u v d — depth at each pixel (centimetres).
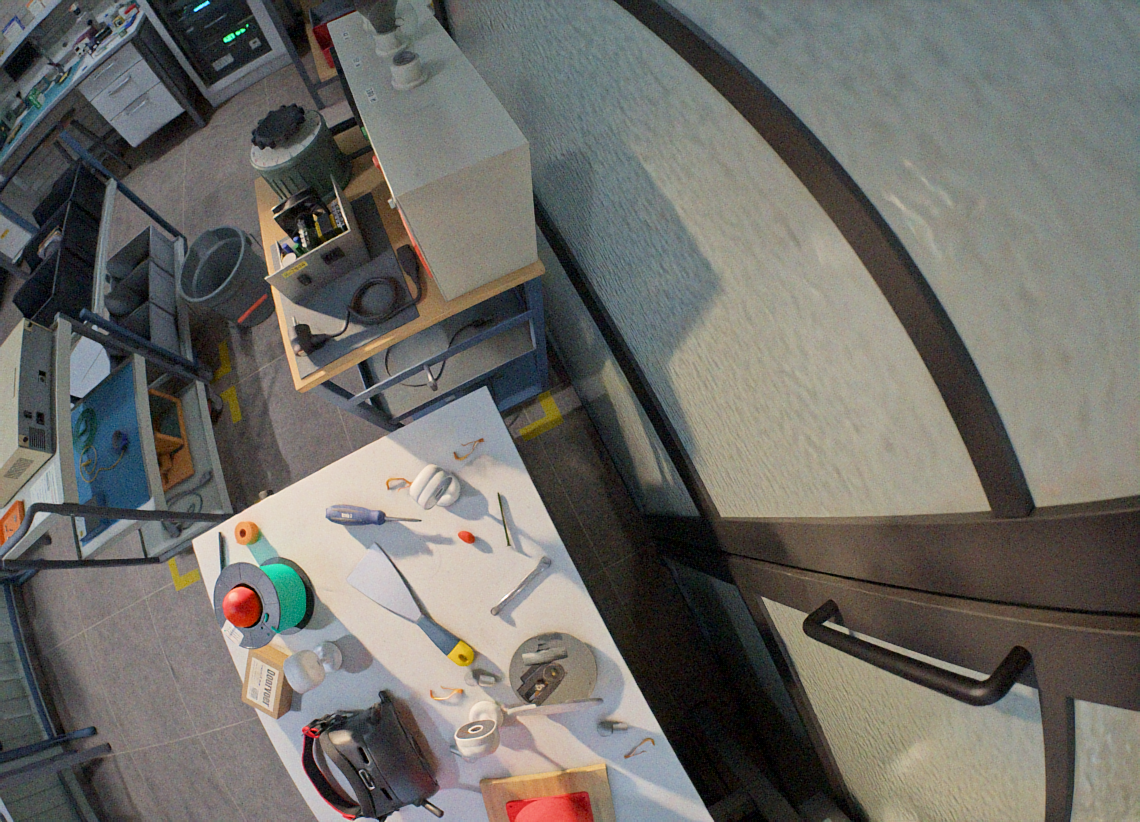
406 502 62.0
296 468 133.7
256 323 144.0
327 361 58.7
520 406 140.1
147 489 85.5
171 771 101.7
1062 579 13.4
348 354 59.2
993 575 18.5
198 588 122.1
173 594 120.7
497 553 60.7
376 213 64.8
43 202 77.1
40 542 113.0
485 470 63.4
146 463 86.0
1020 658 16.0
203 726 109.1
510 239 54.7
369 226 64.2
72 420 89.0
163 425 116.5
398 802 44.8
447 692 55.6
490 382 122.9
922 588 25.6
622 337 73.2
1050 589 14.2
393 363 95.3
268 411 138.1
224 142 171.6
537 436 138.0
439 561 60.2
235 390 139.6
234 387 139.9
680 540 95.0
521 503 62.4
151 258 118.3
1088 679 11.0
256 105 178.1
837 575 39.9
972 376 17.2
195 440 118.0
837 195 20.4
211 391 130.8
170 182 166.3
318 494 61.9
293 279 56.1
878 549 29.7
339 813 49.3
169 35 122.2
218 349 143.4
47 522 55.4
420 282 62.0
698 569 90.7
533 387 127.6
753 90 21.5
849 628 38.1
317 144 55.7
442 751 53.3
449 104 41.6
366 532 60.8
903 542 26.5
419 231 44.8
